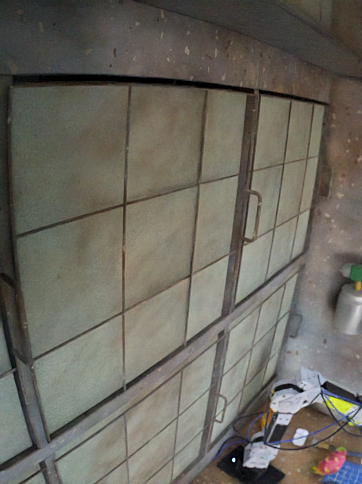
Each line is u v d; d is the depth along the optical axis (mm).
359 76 1002
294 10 414
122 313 573
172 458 911
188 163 628
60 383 527
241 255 848
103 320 569
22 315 374
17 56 324
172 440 907
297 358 1440
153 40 463
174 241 660
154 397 763
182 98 565
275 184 942
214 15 480
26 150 384
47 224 438
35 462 503
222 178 698
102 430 611
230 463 1181
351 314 1138
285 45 687
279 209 1009
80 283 510
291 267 1205
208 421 1044
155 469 884
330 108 1101
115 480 738
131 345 646
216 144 678
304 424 1369
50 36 344
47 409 517
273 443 1043
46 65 355
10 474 463
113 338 600
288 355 1461
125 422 667
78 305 518
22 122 368
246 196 805
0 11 287
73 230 474
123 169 514
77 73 391
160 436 844
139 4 420
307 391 949
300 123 975
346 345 1299
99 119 453
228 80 629
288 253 1175
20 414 474
